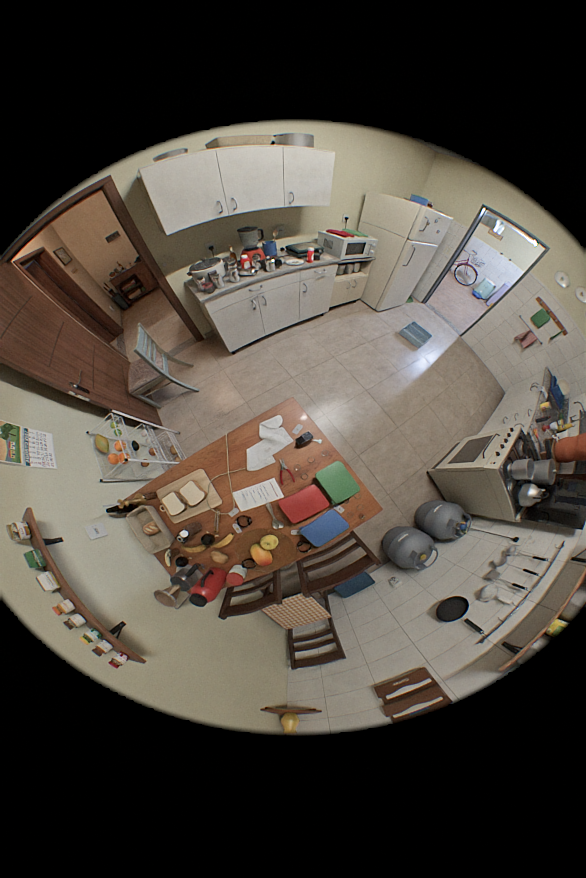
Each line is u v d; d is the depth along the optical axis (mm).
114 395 1079
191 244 780
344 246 1048
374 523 1471
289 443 875
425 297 2018
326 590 1301
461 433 1664
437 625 404
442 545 1118
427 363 1858
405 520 1469
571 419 613
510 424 1108
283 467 852
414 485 1547
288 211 765
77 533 395
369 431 1666
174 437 1644
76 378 695
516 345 1256
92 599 204
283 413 910
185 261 910
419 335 1894
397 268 1257
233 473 843
